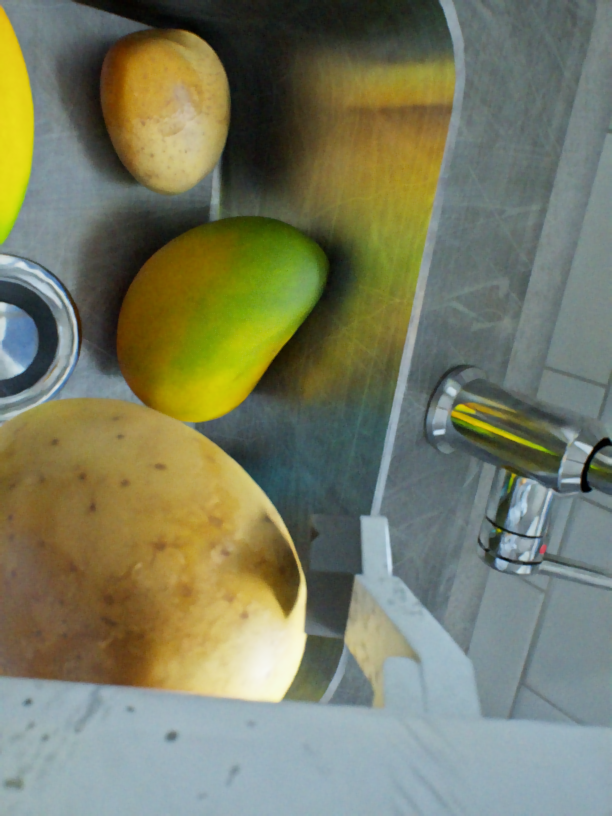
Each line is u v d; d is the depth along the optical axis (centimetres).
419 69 32.6
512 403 35.6
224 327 36.2
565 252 42.6
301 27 35.2
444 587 45.7
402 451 37.7
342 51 35.0
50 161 37.2
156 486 12.1
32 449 12.6
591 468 32.7
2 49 27.9
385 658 11.4
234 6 35.2
